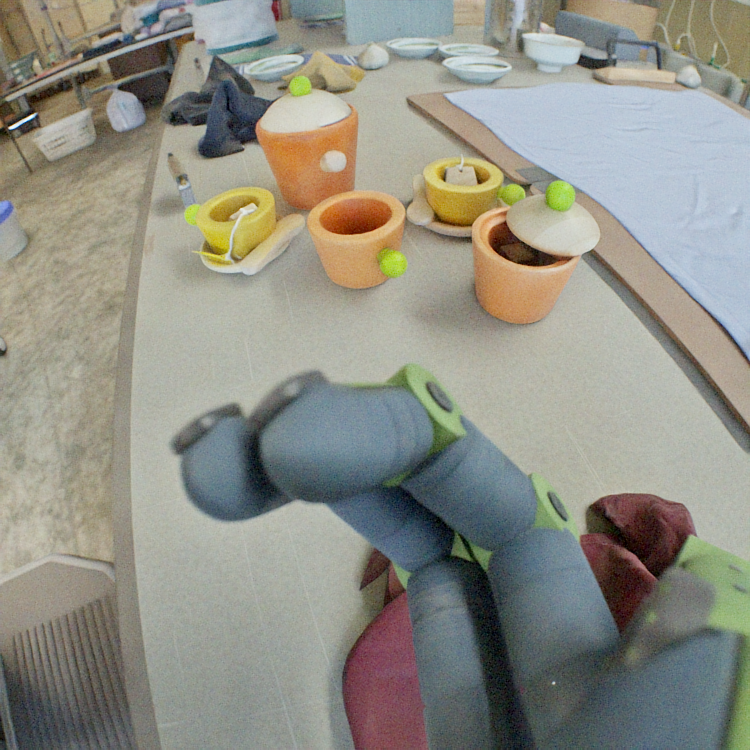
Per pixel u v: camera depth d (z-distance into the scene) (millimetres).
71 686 598
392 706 122
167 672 138
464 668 61
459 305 239
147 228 323
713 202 287
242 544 169
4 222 1873
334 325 236
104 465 1175
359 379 213
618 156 333
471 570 75
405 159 352
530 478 73
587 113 401
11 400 1364
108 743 542
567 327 224
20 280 1856
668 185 302
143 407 214
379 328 232
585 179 303
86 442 1229
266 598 155
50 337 1548
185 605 154
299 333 235
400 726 118
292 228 268
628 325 222
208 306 255
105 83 5003
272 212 258
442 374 212
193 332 243
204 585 159
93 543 1031
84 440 1234
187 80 660
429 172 261
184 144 434
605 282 244
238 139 393
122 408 215
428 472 62
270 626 149
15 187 2785
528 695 51
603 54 561
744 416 172
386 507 72
